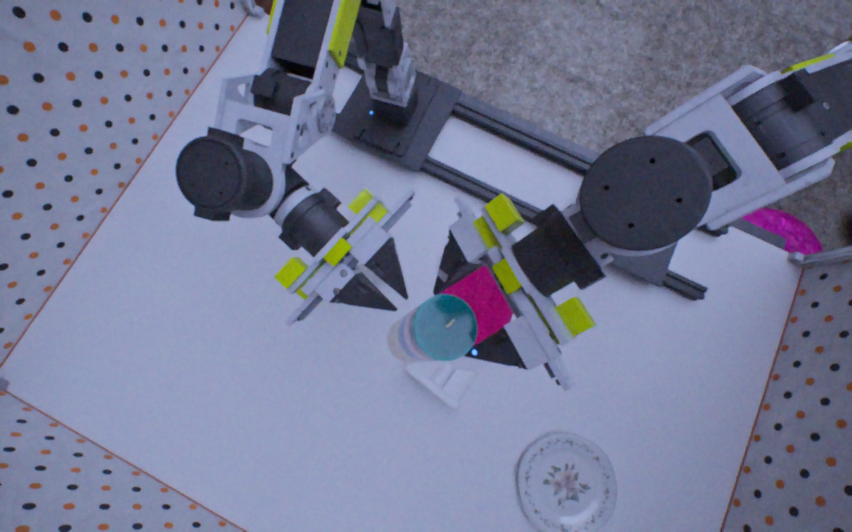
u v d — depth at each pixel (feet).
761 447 2.294
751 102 0.739
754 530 2.110
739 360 2.486
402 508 2.299
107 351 2.462
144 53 2.365
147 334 2.485
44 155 2.116
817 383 2.162
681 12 6.293
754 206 0.677
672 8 6.306
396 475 2.335
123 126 2.455
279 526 2.275
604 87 6.001
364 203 1.301
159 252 2.591
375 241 1.231
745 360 2.486
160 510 2.102
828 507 1.841
